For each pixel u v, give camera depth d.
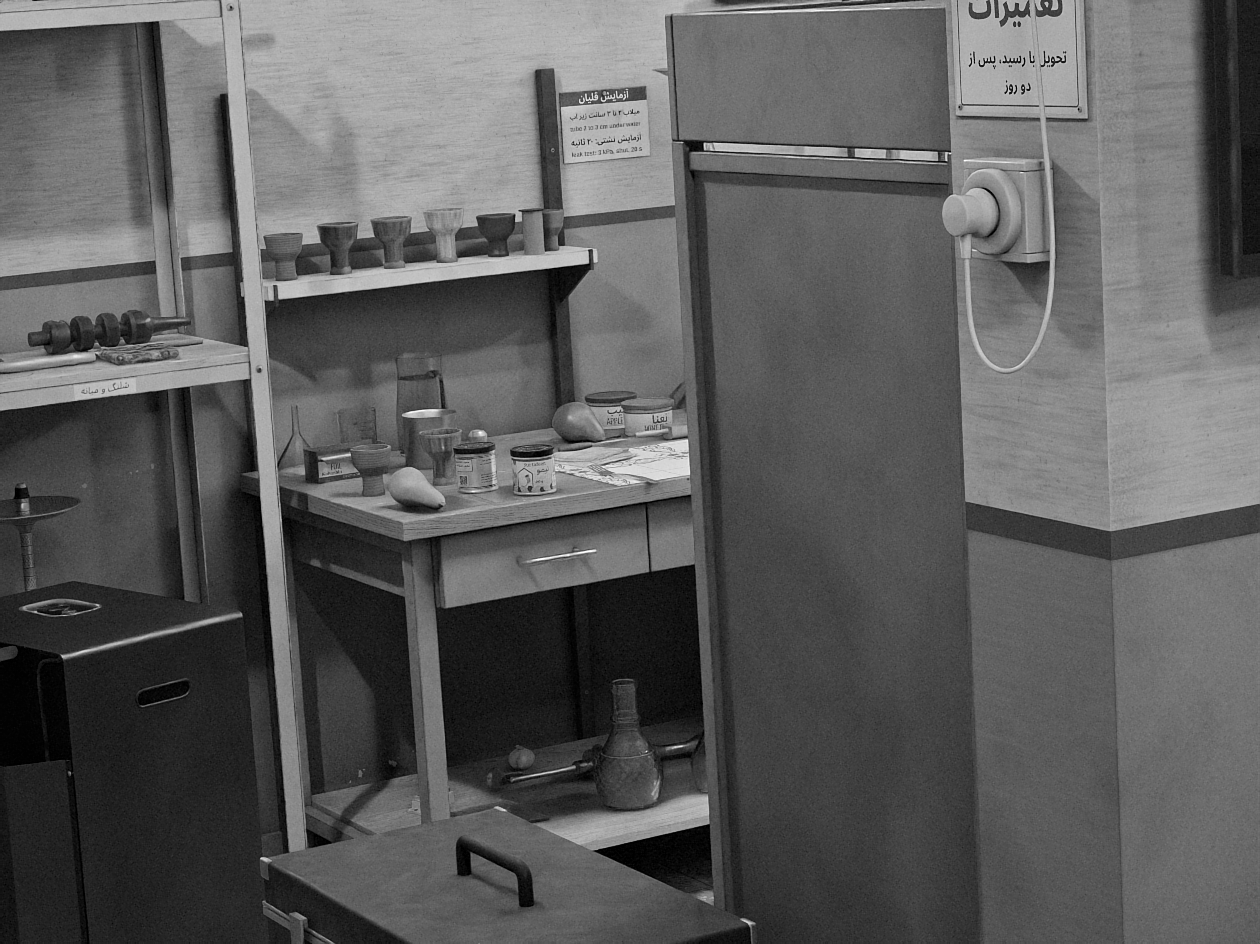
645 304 6.032
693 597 6.172
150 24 5.390
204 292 5.541
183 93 5.476
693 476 3.105
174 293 5.473
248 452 5.624
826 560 2.927
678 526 5.305
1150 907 2.534
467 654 5.914
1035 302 2.510
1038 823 2.605
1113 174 2.423
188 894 4.586
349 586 5.764
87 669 4.419
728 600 3.099
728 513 3.075
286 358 5.641
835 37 2.773
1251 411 2.528
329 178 5.644
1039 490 2.540
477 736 5.947
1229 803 2.567
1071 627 2.527
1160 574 2.497
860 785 2.928
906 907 2.887
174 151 5.479
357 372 5.721
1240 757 2.567
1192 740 2.537
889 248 2.763
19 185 5.337
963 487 2.694
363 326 5.716
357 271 5.617
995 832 2.663
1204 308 2.488
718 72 2.957
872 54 2.726
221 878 4.630
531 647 5.987
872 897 2.937
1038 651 2.572
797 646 2.994
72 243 5.400
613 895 3.084
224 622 4.596
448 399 5.828
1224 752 2.557
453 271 5.631
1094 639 2.502
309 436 5.684
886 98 2.716
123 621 4.593
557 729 6.040
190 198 5.506
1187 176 2.463
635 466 5.404
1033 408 2.532
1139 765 2.509
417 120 5.724
